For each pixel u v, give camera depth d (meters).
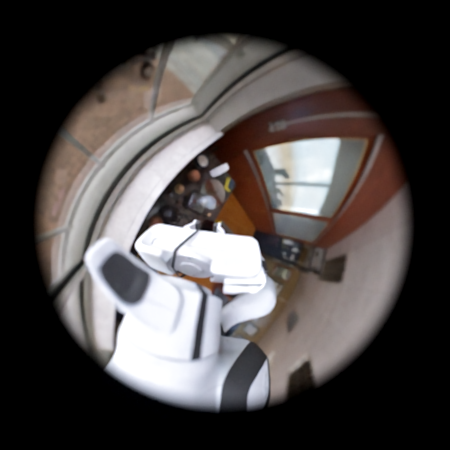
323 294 0.812
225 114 0.222
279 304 2.940
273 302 0.167
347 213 0.524
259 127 0.492
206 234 0.138
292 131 0.381
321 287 0.999
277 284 3.580
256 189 1.310
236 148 0.814
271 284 0.228
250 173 1.077
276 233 2.457
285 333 1.059
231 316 0.154
